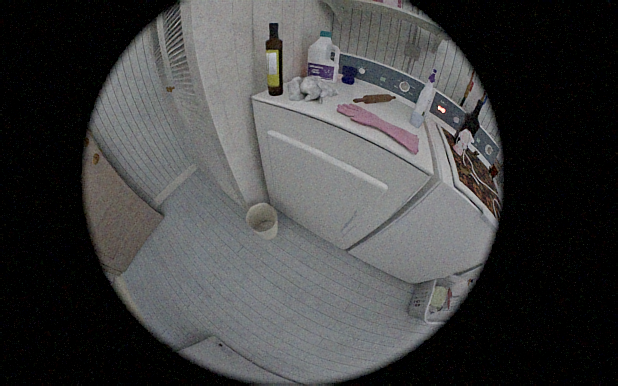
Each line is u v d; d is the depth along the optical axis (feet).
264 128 2.023
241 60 1.381
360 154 1.397
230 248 3.290
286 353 1.652
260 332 2.011
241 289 2.672
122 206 2.090
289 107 1.532
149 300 1.802
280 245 3.418
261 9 1.006
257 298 2.569
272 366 1.348
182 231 3.413
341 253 3.277
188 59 1.062
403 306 2.123
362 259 2.985
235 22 0.949
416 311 1.659
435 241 1.311
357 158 1.452
